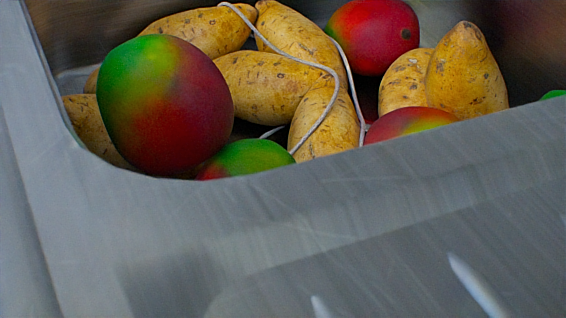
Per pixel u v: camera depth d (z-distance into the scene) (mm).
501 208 248
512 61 583
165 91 407
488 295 214
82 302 203
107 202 235
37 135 261
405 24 591
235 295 216
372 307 214
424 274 224
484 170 255
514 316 208
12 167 246
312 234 232
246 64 559
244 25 607
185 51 414
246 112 559
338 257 229
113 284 209
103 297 205
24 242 219
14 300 200
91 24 615
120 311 201
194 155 435
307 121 494
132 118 412
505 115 279
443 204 246
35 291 204
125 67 403
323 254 230
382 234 237
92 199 236
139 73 403
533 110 283
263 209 235
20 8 337
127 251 219
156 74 404
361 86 626
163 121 413
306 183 245
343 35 595
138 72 403
